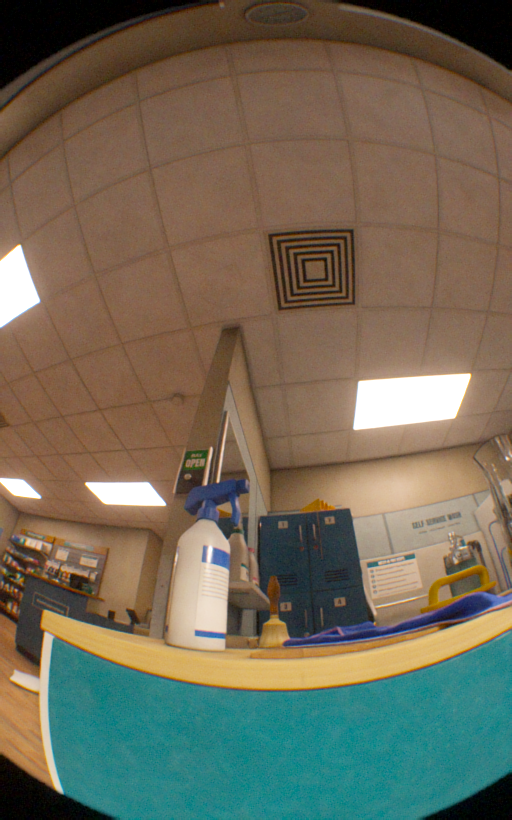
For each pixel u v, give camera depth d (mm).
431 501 2324
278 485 2784
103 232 1242
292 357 1992
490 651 90
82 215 1116
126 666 125
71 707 76
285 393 2229
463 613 160
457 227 1184
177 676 122
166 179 1063
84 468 3031
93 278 1458
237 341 1691
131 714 88
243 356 1883
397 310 1692
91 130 648
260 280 1583
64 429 2517
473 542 1772
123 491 3350
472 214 1081
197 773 51
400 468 2690
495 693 60
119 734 69
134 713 90
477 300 1545
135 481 3168
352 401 2288
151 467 2952
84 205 1067
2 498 4091
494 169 743
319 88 606
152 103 617
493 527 1730
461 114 482
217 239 1381
